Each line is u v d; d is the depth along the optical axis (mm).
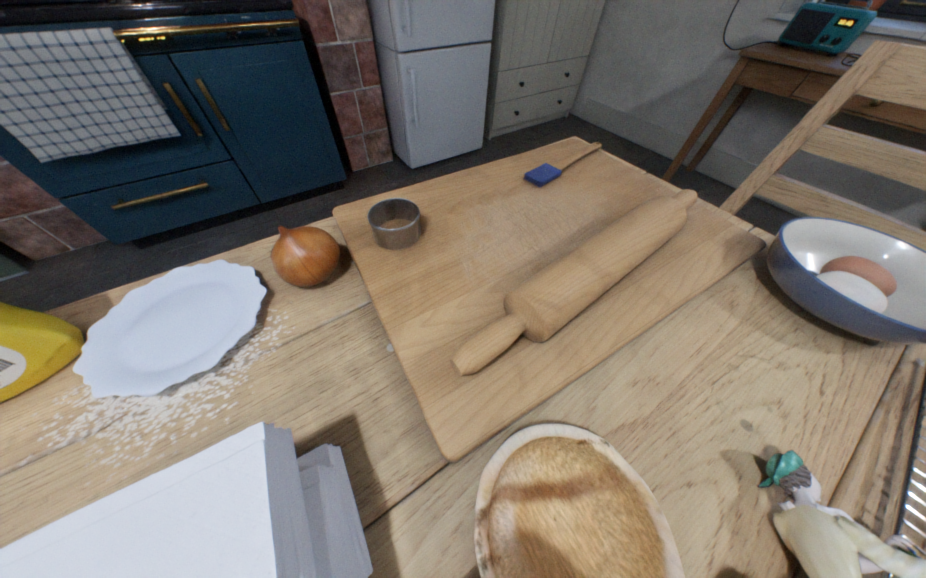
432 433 225
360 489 216
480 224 390
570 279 257
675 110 2011
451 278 326
